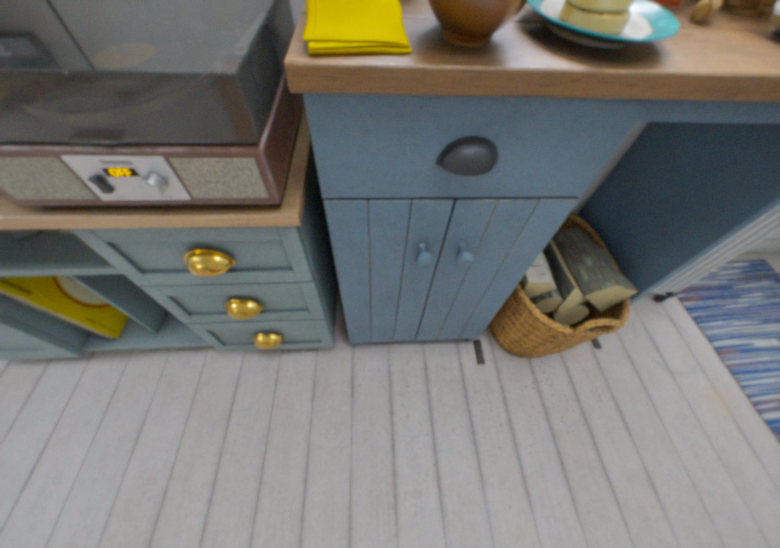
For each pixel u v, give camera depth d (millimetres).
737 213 575
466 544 711
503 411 881
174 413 840
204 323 700
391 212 465
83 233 440
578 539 725
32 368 890
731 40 362
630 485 791
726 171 591
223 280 559
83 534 691
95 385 872
